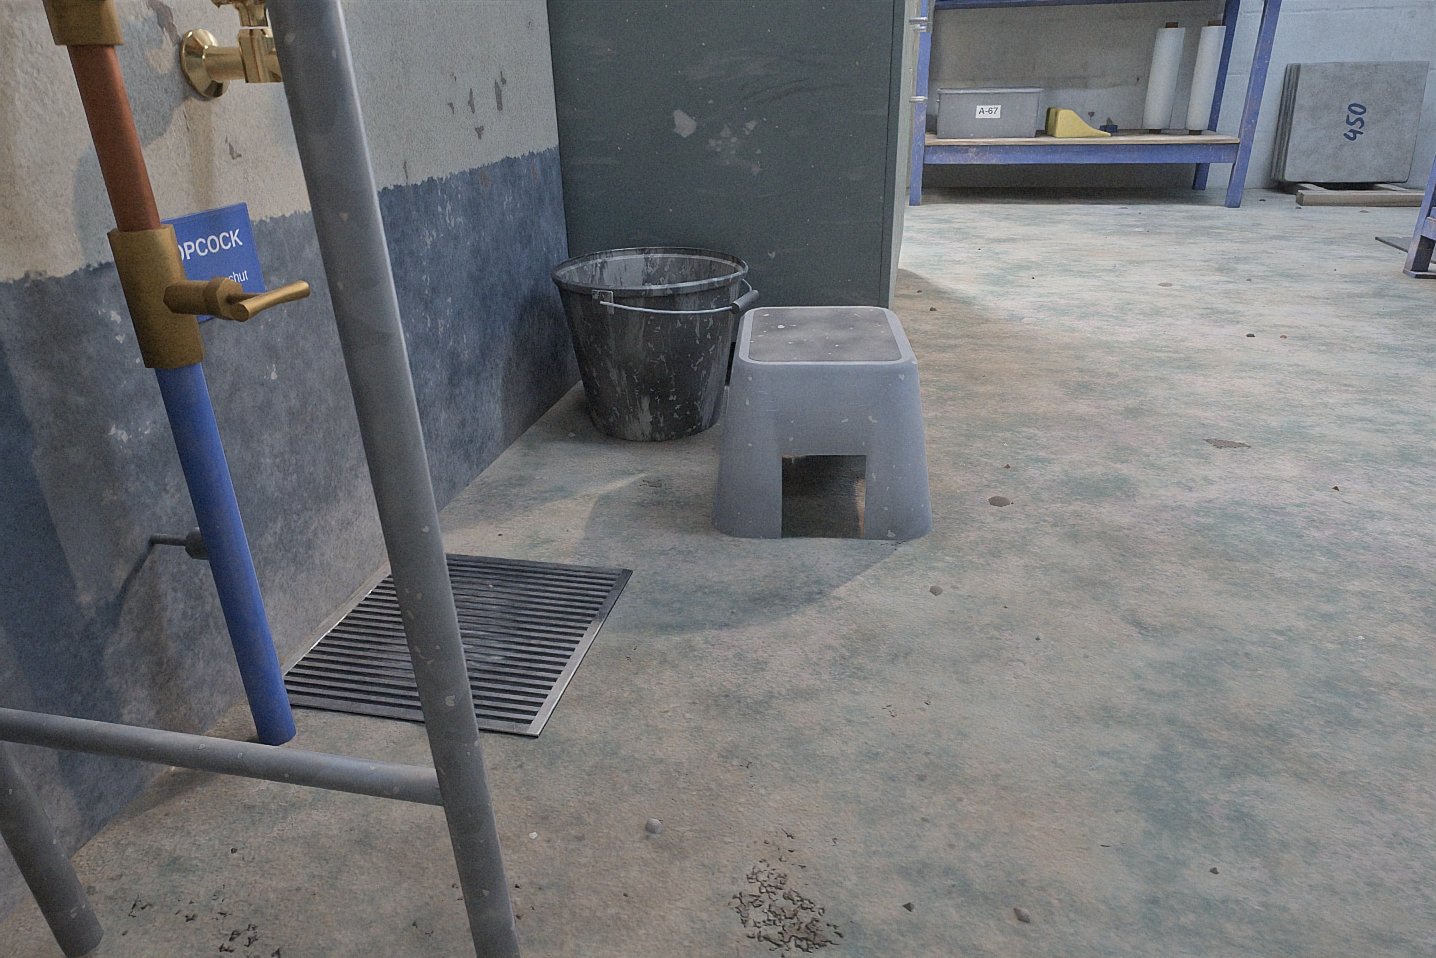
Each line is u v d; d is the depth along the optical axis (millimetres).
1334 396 1600
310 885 694
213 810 767
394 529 402
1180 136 3530
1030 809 746
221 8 821
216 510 742
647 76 1522
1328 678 891
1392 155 3621
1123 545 1139
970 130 3659
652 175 1586
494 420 1420
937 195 3967
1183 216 3327
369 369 369
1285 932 637
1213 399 1600
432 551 413
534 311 1544
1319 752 798
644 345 1390
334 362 1016
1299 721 835
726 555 1140
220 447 735
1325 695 868
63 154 679
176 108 779
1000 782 775
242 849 728
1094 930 643
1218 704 860
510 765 808
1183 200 3672
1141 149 3473
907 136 2315
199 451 721
